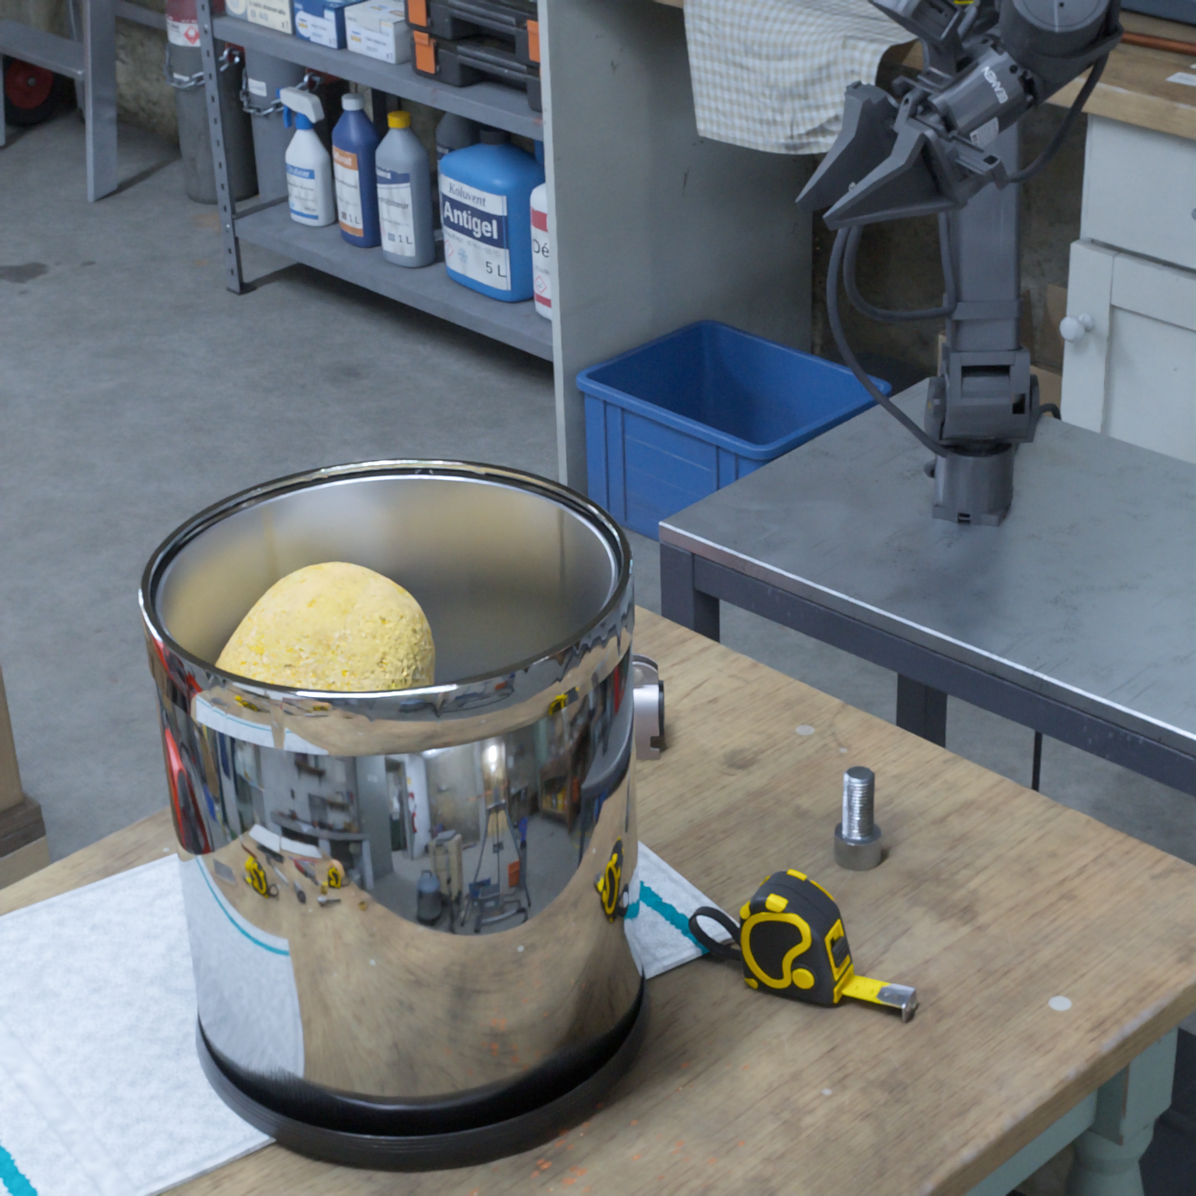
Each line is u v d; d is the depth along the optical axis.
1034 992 1.526
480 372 4.265
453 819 1.302
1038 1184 1.820
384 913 1.325
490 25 3.873
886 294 4.013
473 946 1.344
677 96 3.712
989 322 1.919
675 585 2.035
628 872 1.424
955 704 3.314
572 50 3.531
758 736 1.781
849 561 1.954
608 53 3.582
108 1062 1.488
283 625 1.397
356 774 1.283
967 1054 1.479
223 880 1.358
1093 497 2.033
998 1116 1.432
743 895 1.620
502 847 1.322
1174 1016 1.530
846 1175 1.394
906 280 3.969
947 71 1.596
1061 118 3.648
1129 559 1.943
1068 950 1.560
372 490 1.484
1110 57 2.902
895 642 1.891
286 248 4.437
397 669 1.402
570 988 1.395
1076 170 3.660
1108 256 2.940
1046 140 3.681
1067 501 2.028
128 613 3.593
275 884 1.333
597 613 1.441
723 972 1.553
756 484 2.071
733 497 2.053
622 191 3.696
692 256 3.852
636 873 1.447
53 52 5.024
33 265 4.747
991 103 1.597
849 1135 1.422
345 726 1.267
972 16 1.662
